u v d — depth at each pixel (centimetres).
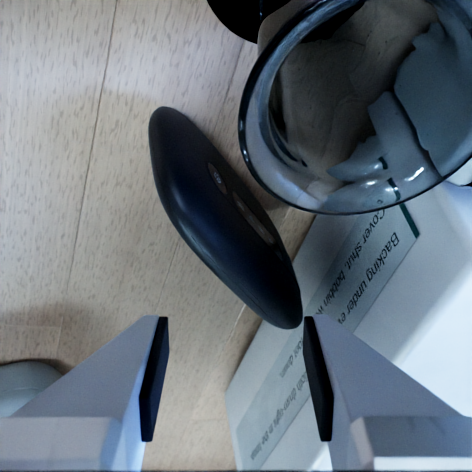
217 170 20.7
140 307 29.1
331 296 23.3
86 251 25.9
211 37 20.0
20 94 20.3
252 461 29.3
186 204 17.6
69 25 18.9
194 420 37.5
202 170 19.2
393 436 8.5
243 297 20.2
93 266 26.6
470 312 17.7
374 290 20.6
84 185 23.4
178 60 20.4
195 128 21.0
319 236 24.8
